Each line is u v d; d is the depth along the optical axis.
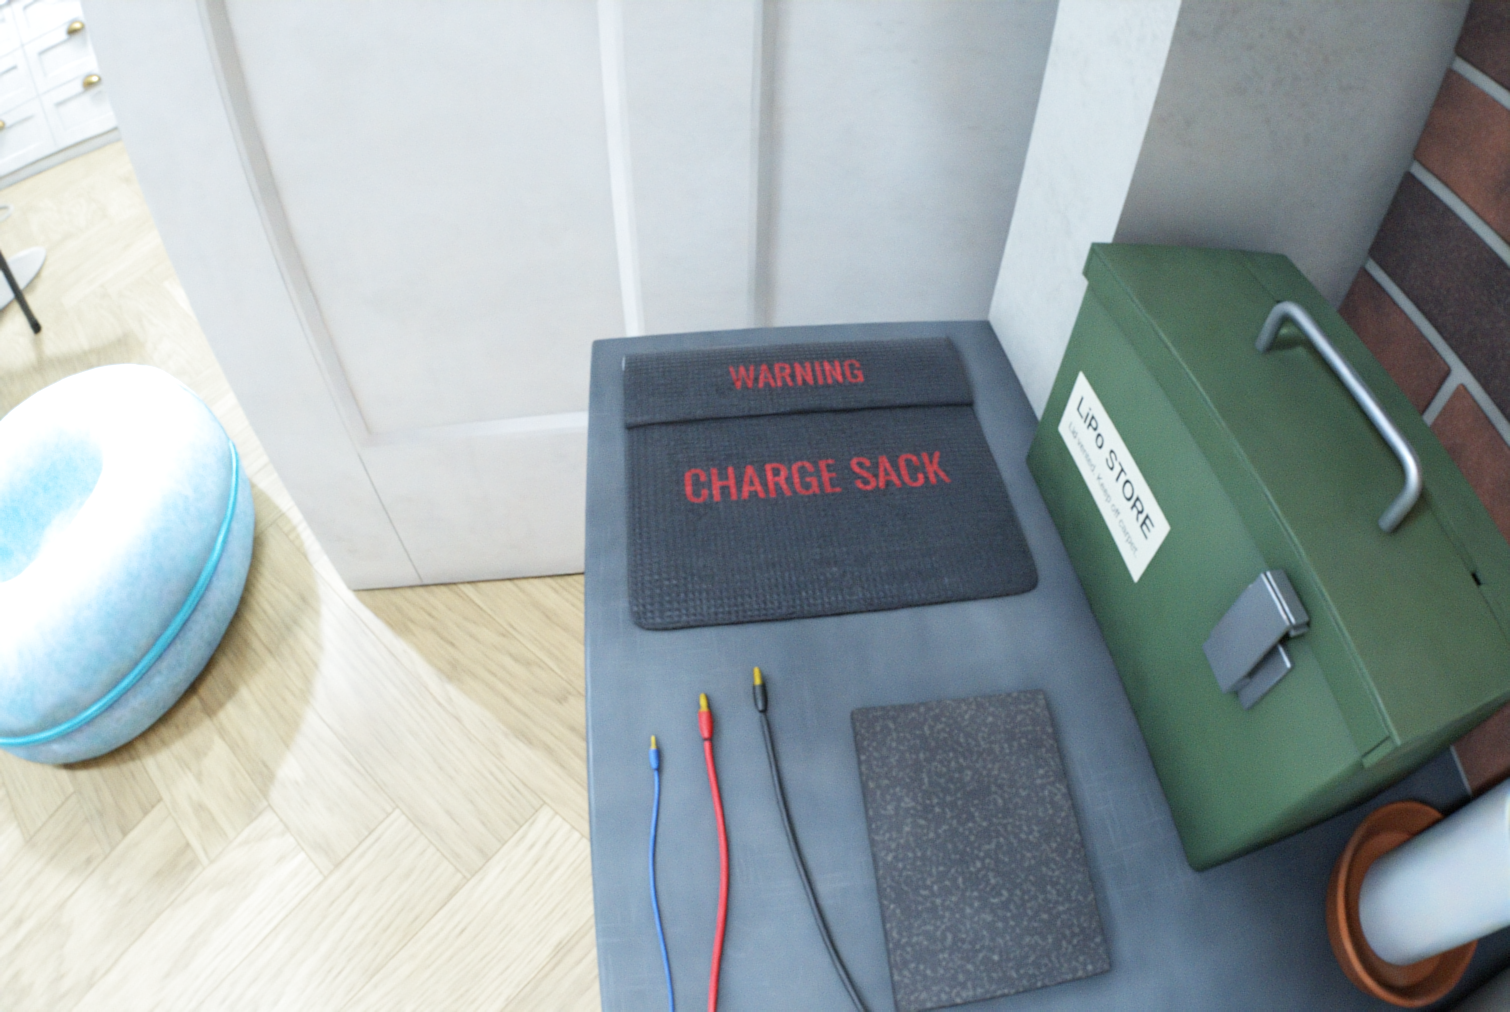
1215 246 0.411
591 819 0.354
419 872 0.706
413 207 0.552
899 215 0.627
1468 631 0.235
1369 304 0.425
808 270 0.661
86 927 0.591
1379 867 0.311
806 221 0.622
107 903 0.616
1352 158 0.361
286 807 0.729
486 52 0.467
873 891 0.337
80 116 1.850
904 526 0.463
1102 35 0.365
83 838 0.657
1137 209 0.388
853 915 0.330
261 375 0.632
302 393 0.659
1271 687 0.278
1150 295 0.352
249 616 0.875
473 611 0.903
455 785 0.769
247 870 0.678
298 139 0.481
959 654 0.416
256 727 0.784
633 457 0.490
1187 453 0.329
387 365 0.667
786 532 0.457
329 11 0.412
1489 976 0.277
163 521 0.716
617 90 0.503
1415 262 0.375
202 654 0.787
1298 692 0.264
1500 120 0.276
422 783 0.766
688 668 0.406
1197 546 0.329
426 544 0.855
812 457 0.494
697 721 0.388
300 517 0.977
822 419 0.515
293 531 0.962
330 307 0.606
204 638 0.785
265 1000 0.593
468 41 0.458
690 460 0.488
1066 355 0.430
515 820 0.751
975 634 0.424
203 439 0.817
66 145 1.903
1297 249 0.415
